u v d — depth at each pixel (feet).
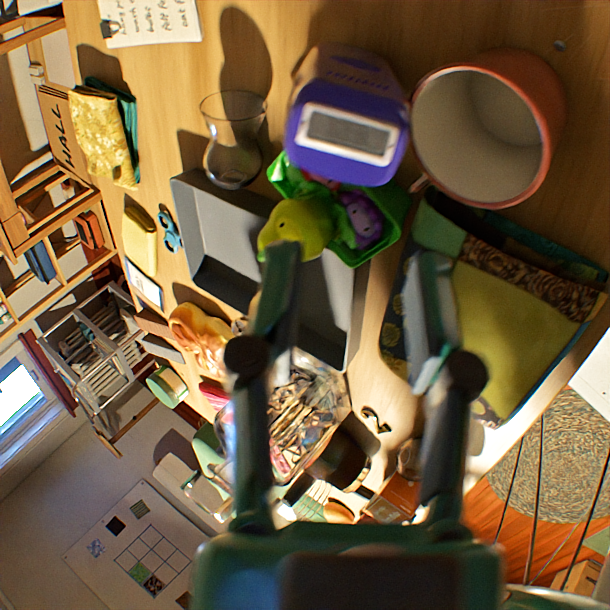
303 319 1.943
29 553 9.335
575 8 0.653
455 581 0.217
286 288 0.486
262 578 0.277
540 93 0.644
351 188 1.202
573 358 1.193
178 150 1.791
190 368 3.293
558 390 1.297
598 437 4.274
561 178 0.927
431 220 1.082
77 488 10.801
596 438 4.310
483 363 0.433
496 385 1.300
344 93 0.601
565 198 0.950
